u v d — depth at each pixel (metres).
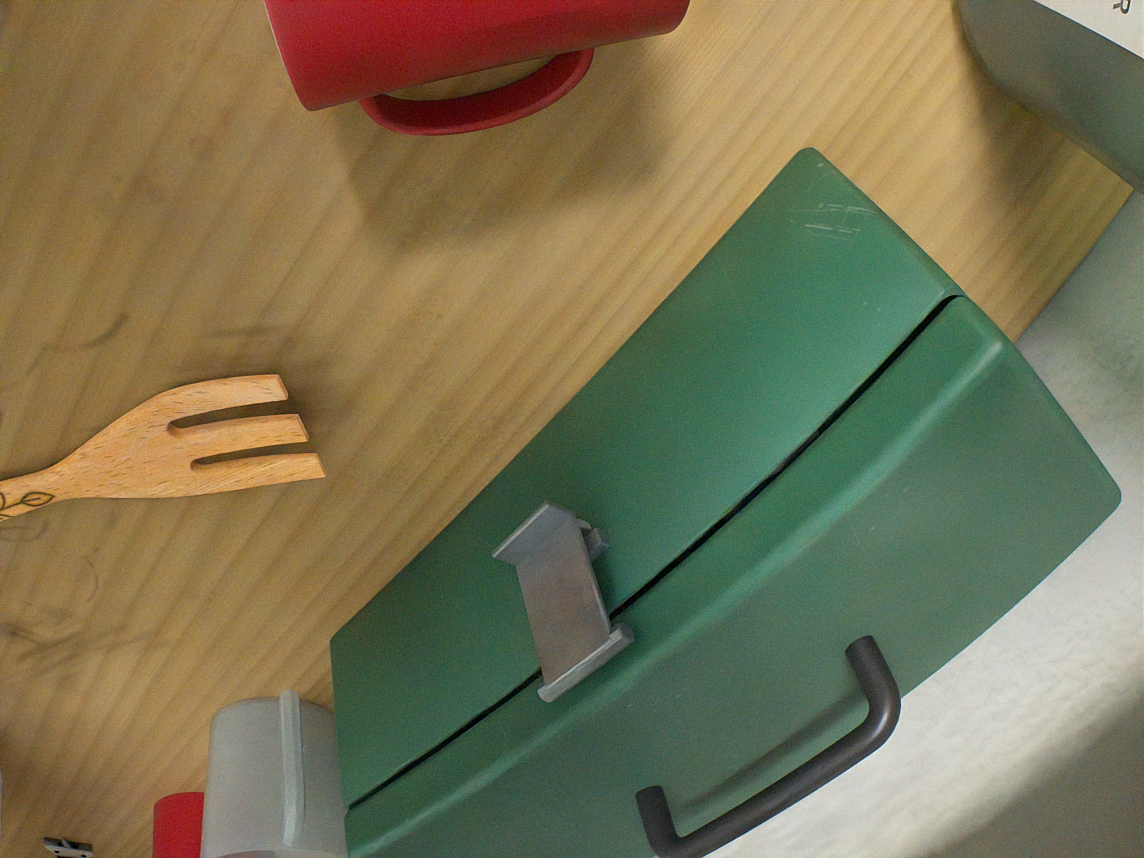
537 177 0.301
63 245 0.287
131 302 0.304
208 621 0.410
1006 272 0.361
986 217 0.341
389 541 0.392
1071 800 0.257
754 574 0.241
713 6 0.274
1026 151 0.324
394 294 0.319
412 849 0.319
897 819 0.328
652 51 0.281
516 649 0.309
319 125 0.279
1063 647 0.300
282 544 0.384
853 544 0.237
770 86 0.293
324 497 0.371
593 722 0.270
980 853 0.280
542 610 0.292
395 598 0.394
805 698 0.292
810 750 0.326
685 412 0.297
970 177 0.327
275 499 0.368
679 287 0.331
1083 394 0.344
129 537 0.370
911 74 0.297
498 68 0.277
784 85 0.294
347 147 0.285
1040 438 0.229
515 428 0.364
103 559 0.376
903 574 0.254
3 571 0.374
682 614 0.255
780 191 0.306
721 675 0.267
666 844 0.289
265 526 0.376
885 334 0.239
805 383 0.258
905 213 0.333
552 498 0.336
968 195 0.332
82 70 0.255
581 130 0.294
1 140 0.262
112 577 0.384
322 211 0.297
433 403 0.350
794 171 0.304
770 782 0.339
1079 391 0.347
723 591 0.246
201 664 0.430
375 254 0.309
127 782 0.505
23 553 0.368
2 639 0.404
